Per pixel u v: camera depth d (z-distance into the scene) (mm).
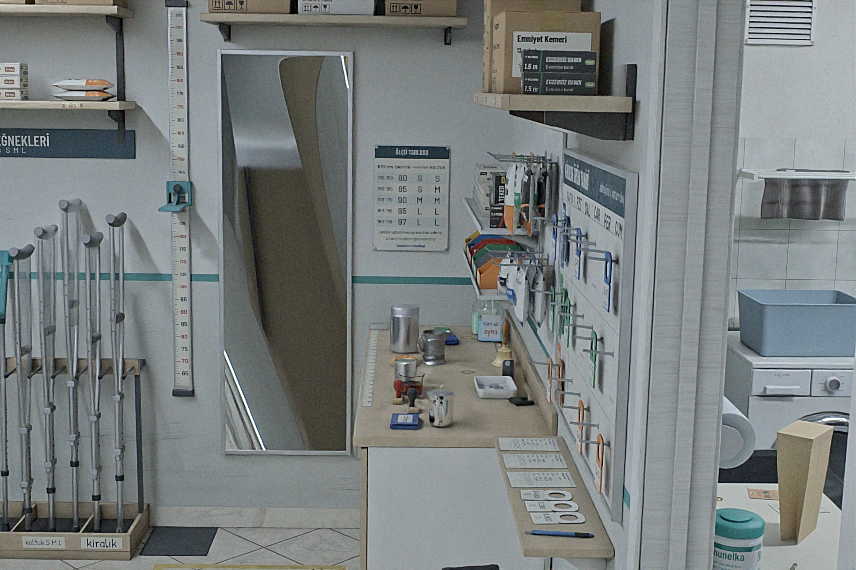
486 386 3670
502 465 2795
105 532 4569
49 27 4406
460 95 4488
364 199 4546
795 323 4171
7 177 4497
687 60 1908
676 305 1976
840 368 4126
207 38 4428
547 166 3052
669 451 2020
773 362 4119
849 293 4650
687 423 1999
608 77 2443
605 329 2340
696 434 2016
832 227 4603
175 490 4725
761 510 2738
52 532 4387
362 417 3313
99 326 4470
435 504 3173
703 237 1946
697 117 1912
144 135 4483
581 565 2385
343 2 4173
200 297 4595
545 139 3383
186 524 4751
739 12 1897
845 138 4553
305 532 4719
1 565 4331
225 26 4332
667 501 2035
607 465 2296
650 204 1959
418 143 4515
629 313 2158
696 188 1932
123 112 4452
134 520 4702
